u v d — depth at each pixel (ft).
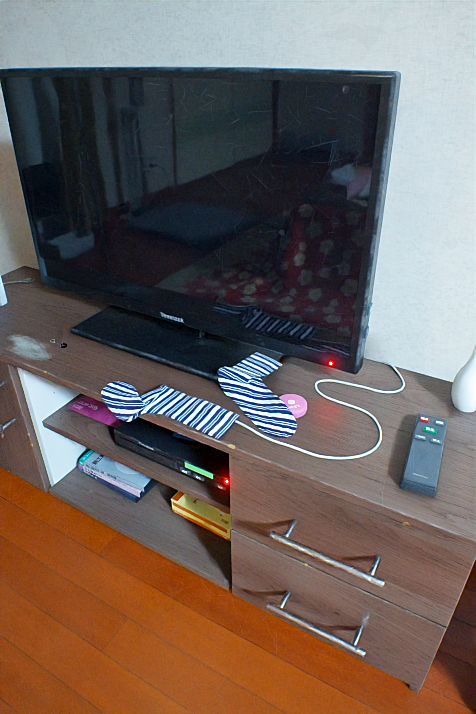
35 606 3.238
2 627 3.113
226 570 3.221
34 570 3.467
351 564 2.428
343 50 2.672
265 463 2.388
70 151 2.970
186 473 3.048
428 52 2.477
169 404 2.731
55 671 2.889
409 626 2.426
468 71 2.429
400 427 2.562
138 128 2.652
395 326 3.280
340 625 2.711
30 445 3.610
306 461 2.366
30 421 3.528
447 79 2.491
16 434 3.646
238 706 2.730
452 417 2.622
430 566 2.170
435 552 2.118
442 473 2.286
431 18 2.401
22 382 3.383
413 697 2.748
